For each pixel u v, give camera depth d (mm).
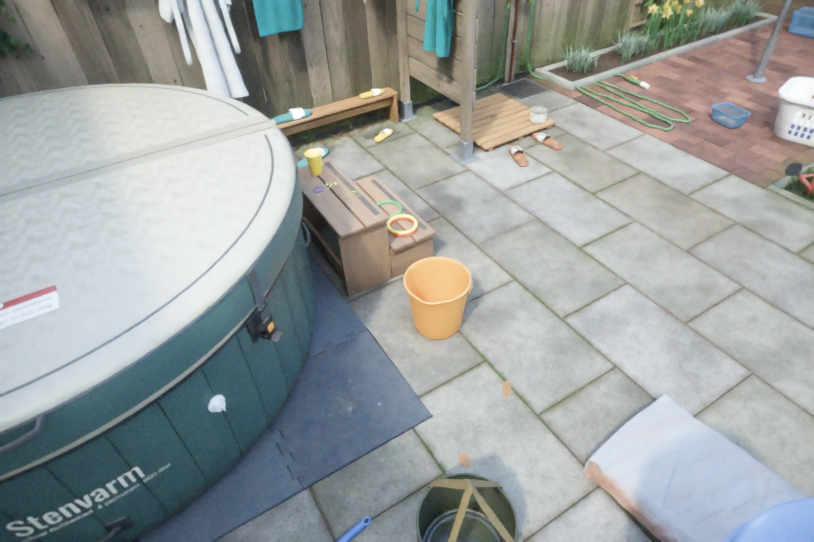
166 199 1600
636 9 4411
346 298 2346
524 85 4006
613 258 2481
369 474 1724
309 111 3264
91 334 1196
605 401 1899
